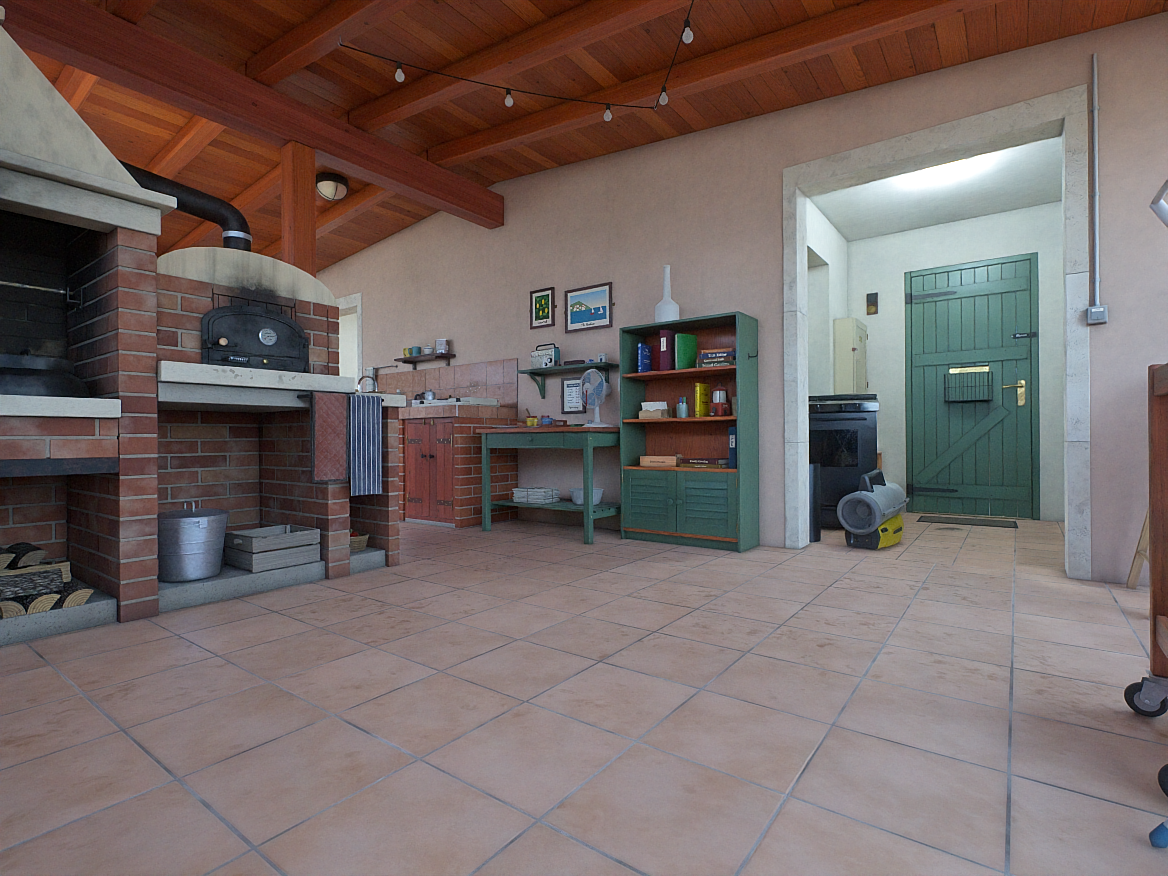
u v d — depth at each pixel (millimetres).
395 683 1555
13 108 1956
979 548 3357
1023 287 4487
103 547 2194
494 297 4850
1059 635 1891
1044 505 4425
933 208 4484
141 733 1298
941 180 3993
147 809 1030
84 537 2345
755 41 2787
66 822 996
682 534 3488
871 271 5136
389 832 965
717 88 3238
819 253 4504
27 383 1958
